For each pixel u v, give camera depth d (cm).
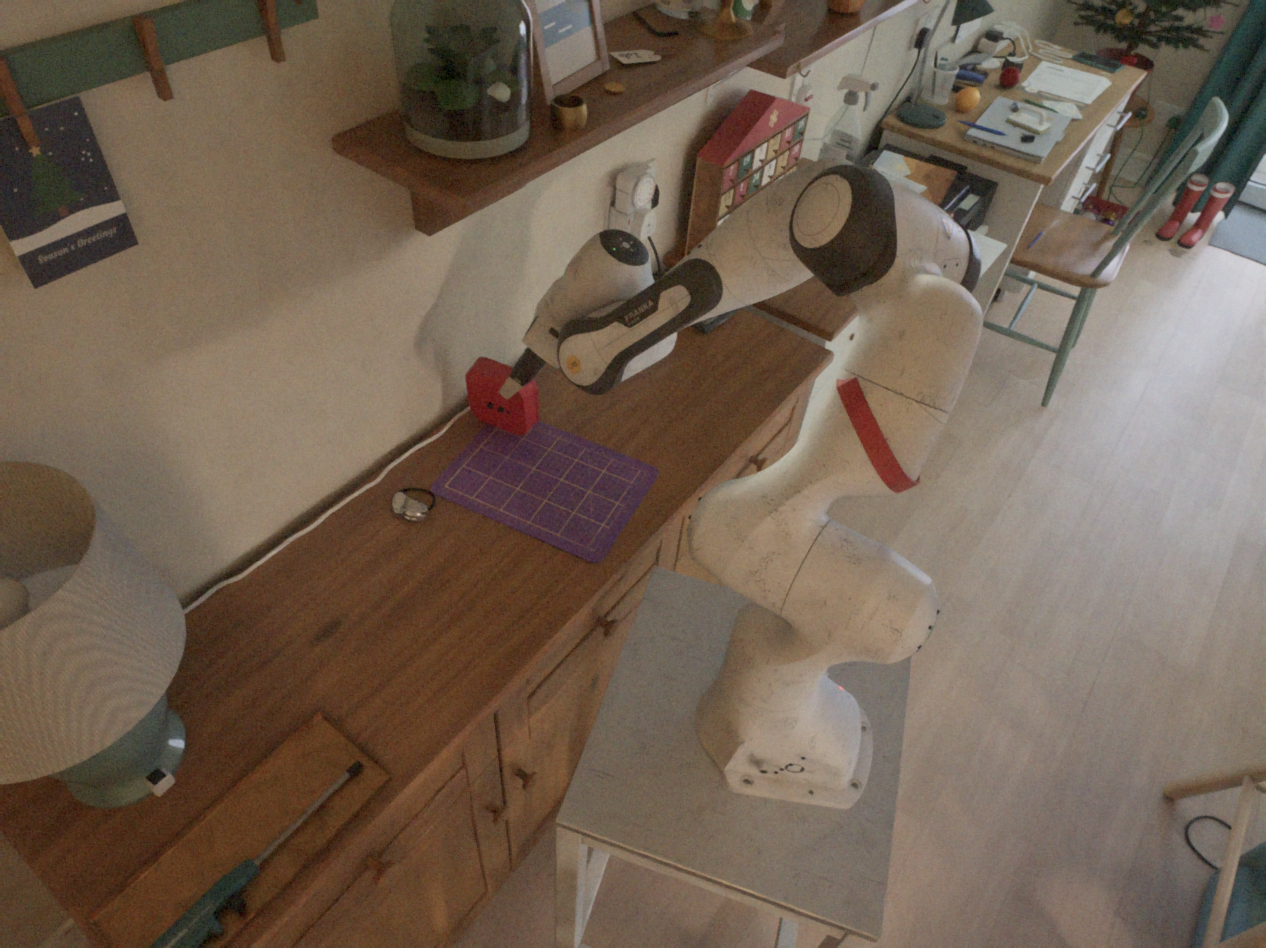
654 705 110.3
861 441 76.4
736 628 93.7
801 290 174.8
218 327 99.9
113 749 88.5
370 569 120.9
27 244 76.8
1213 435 273.3
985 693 204.1
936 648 212.0
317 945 104.7
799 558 80.0
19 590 76.7
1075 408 278.4
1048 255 256.6
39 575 96.6
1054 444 265.9
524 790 142.7
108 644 75.5
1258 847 163.2
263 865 93.0
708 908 167.6
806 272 92.3
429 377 136.6
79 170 77.4
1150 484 256.3
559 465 136.6
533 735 132.7
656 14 132.5
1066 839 181.2
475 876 145.4
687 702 110.9
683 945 162.9
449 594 118.8
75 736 76.3
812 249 77.5
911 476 78.2
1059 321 311.6
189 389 100.8
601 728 107.7
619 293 110.5
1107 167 356.1
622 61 117.4
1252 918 163.2
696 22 129.7
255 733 103.4
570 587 120.8
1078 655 213.0
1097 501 250.1
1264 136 346.6
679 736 107.6
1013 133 238.6
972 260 83.1
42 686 71.6
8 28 69.8
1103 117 255.0
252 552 123.0
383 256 115.8
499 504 130.2
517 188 97.4
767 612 92.2
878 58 225.3
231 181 92.3
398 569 121.2
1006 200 237.4
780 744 98.7
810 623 81.1
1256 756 197.0
